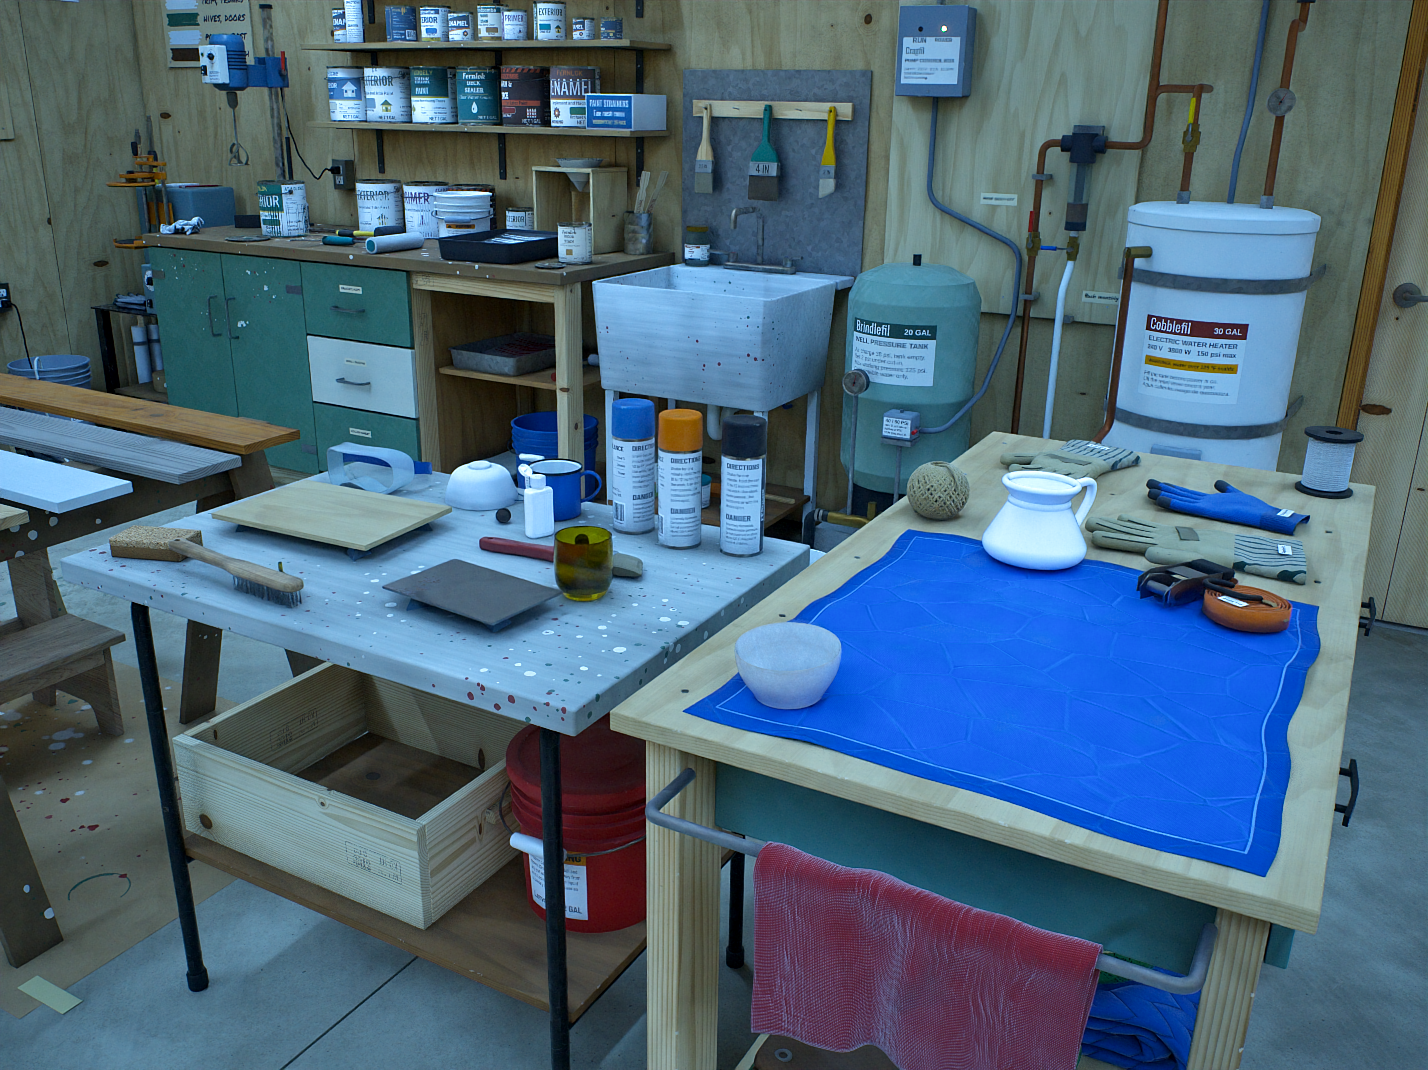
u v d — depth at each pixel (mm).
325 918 2184
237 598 1615
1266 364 2993
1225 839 940
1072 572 1475
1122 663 1238
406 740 2243
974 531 1617
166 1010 1953
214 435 2387
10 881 2041
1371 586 3516
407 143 4621
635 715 1117
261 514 1845
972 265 3697
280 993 1997
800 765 1039
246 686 3035
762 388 3527
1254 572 1478
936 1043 967
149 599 1661
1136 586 1434
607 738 1796
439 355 4179
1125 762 1050
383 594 1637
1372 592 3519
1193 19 3237
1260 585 1450
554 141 4305
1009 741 1082
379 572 1713
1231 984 937
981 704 1147
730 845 1028
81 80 4985
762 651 1181
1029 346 3704
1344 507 1744
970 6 3484
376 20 4526
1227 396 3006
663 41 3994
